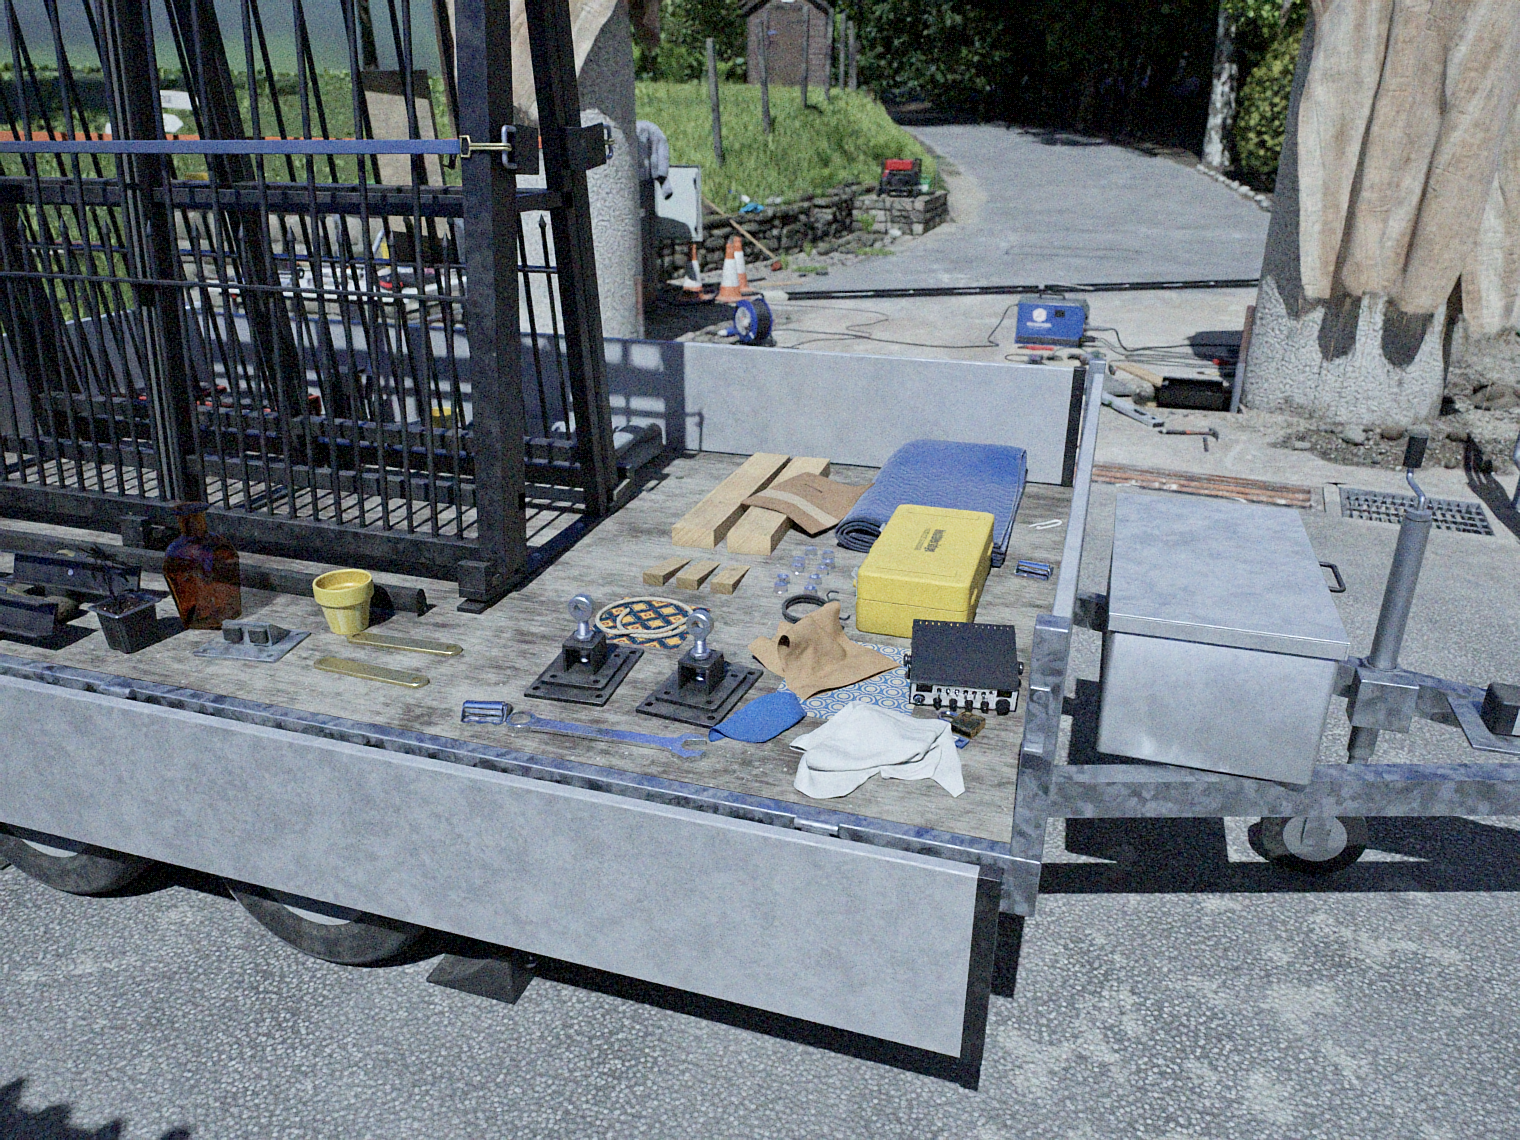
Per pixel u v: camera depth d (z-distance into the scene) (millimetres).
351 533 2196
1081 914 2175
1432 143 4909
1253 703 1726
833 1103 1759
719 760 1603
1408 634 3352
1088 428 2181
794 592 2167
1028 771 1341
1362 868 2310
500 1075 1809
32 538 2303
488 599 2084
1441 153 4833
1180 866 2315
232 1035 1887
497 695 1781
